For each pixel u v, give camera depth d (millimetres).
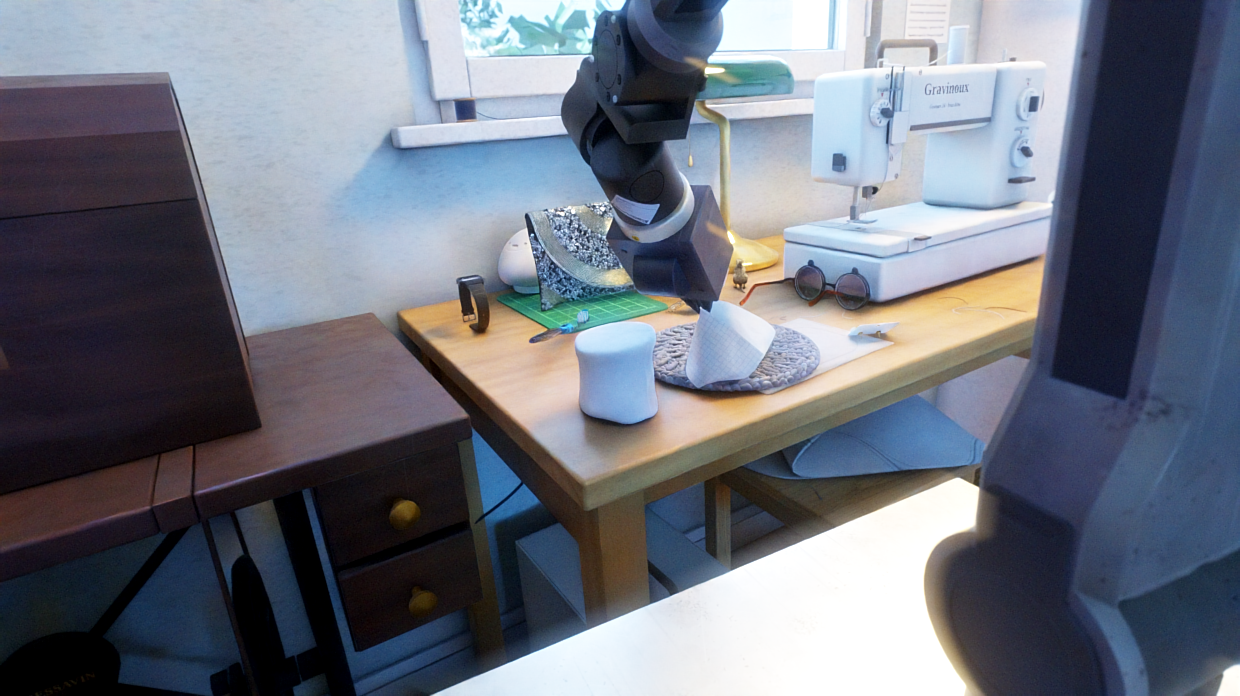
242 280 870
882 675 322
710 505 1139
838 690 315
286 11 816
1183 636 167
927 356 674
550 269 899
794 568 400
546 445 543
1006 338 746
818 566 400
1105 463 158
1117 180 151
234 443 541
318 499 529
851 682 319
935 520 435
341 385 649
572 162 1070
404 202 950
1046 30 1393
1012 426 180
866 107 791
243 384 550
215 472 496
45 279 465
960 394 1766
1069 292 166
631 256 527
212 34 784
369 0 859
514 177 1026
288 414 590
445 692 330
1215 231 139
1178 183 140
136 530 455
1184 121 137
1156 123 142
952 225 878
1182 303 145
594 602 584
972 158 964
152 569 791
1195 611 170
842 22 1318
